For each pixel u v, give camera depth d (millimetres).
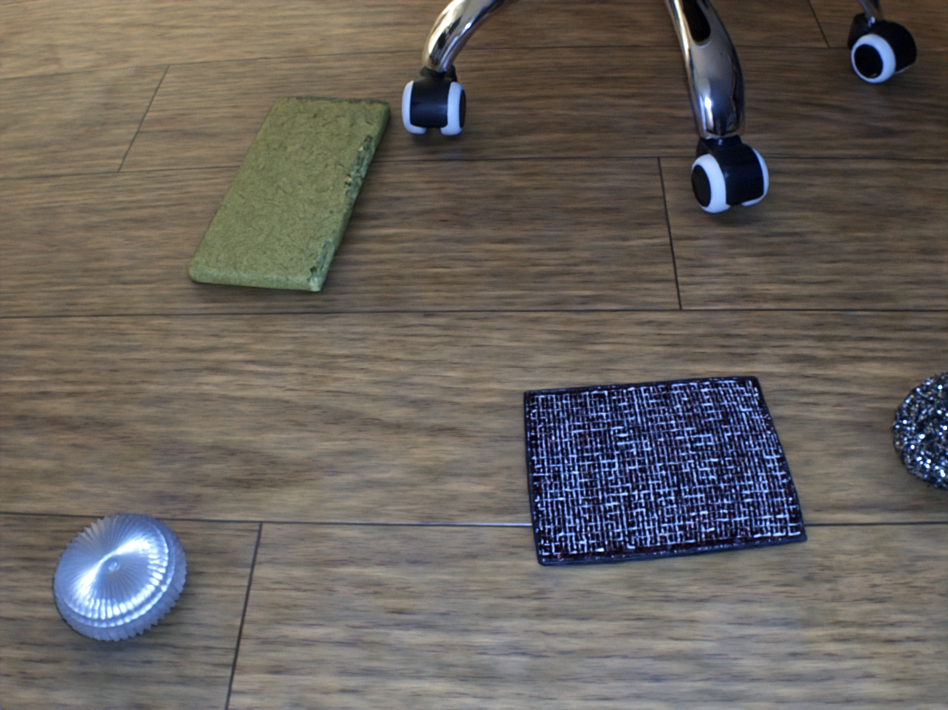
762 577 582
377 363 717
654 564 594
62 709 552
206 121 942
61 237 841
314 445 671
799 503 615
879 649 545
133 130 943
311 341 736
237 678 561
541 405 677
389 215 826
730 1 1034
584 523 613
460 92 865
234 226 809
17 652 578
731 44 769
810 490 620
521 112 913
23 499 656
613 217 806
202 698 554
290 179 845
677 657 553
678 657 553
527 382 696
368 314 751
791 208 801
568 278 762
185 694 556
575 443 654
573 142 877
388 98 944
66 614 564
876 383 674
